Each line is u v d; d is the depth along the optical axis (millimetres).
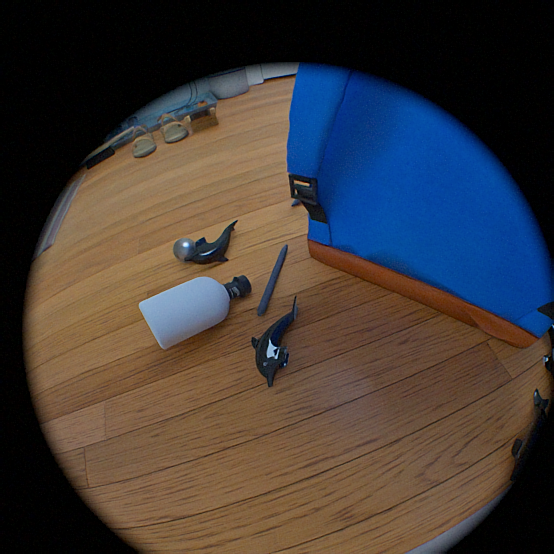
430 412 248
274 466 242
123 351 335
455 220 201
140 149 726
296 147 200
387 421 250
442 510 201
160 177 595
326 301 333
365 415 256
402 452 233
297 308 328
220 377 297
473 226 195
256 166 544
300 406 269
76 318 383
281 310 335
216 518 223
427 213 213
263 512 222
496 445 220
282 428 261
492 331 269
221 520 222
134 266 424
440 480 215
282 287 354
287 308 335
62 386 319
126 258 440
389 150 187
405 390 263
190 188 535
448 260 237
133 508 232
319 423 258
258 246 403
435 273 260
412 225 232
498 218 174
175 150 681
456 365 268
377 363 282
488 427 231
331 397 270
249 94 937
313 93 148
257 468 243
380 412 255
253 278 369
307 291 345
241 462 248
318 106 155
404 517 204
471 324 283
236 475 242
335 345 299
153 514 228
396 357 282
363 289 335
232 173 542
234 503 230
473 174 161
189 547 210
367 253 299
